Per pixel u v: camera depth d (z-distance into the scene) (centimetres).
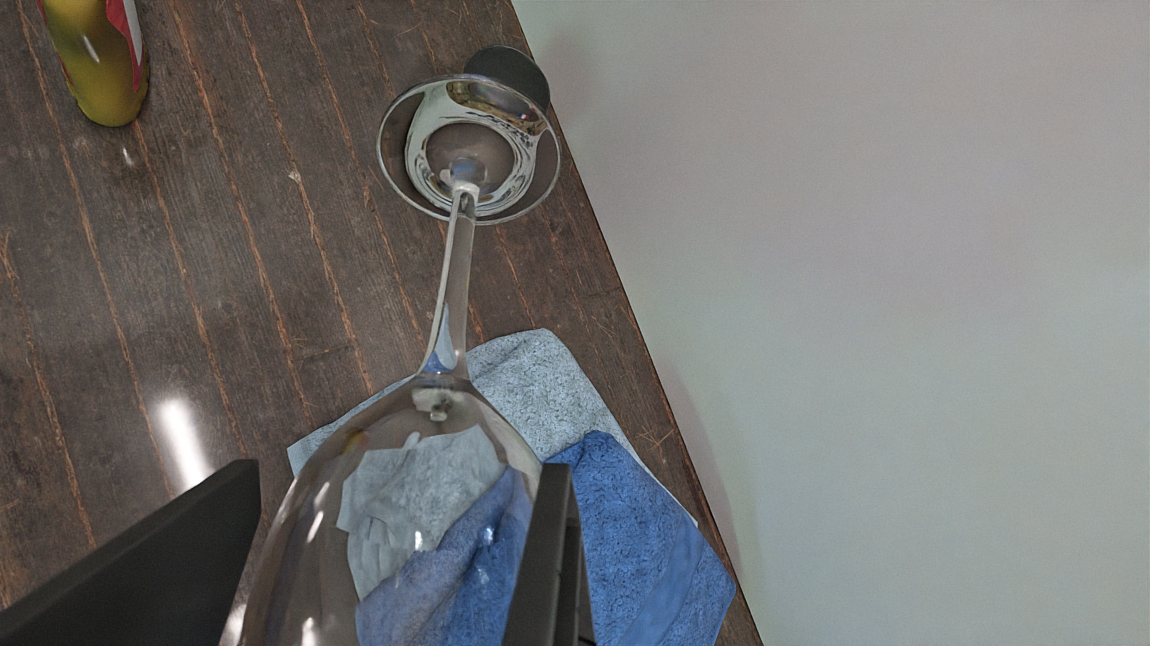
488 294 41.9
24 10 35.1
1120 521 23.6
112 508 31.7
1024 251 23.9
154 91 36.8
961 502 28.8
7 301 31.9
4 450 30.6
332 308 37.9
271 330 36.4
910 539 31.6
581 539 11.6
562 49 44.1
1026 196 23.3
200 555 10.5
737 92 32.8
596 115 43.0
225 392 34.8
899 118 26.4
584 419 38.9
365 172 40.6
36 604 7.6
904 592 32.7
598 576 33.7
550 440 37.8
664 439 44.5
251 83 39.1
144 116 36.3
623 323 45.3
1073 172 21.9
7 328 31.7
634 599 34.6
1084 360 23.2
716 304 38.4
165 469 32.9
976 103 23.8
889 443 31.1
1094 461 23.8
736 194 34.8
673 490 43.9
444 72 44.3
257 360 35.8
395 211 40.8
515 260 43.2
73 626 8.0
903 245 27.7
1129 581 23.9
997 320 25.3
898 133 26.6
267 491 34.5
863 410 31.8
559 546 9.0
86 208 34.2
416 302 40.0
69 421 31.8
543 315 43.1
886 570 33.3
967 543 29.1
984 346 26.0
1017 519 26.8
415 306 39.9
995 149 23.7
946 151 25.2
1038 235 23.3
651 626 35.6
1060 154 22.1
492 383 36.6
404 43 43.7
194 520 10.4
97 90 32.2
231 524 11.4
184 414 33.8
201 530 10.6
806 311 33.0
